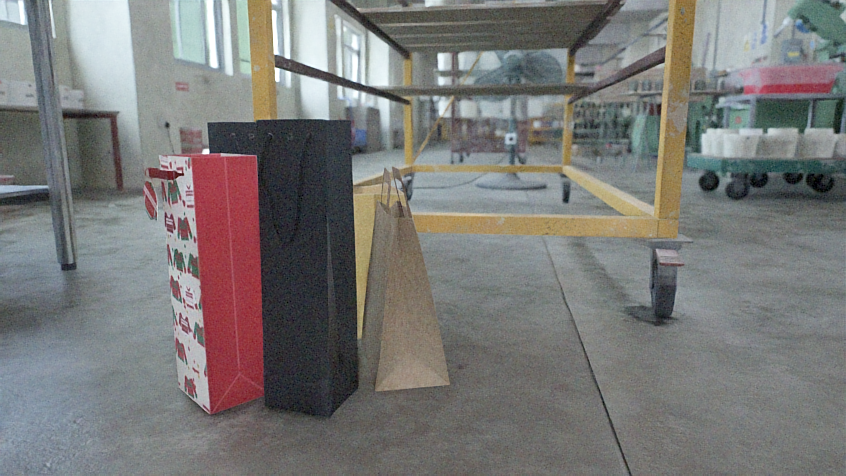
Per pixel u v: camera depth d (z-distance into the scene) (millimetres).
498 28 2265
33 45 1423
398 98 2680
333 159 737
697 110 7609
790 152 2980
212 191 705
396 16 2027
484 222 1176
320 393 732
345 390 783
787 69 3554
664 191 1112
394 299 811
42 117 1455
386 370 814
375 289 878
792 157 2952
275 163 708
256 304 768
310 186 696
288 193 708
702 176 3496
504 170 3003
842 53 4004
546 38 2508
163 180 760
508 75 3752
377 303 847
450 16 2029
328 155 732
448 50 2866
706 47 7311
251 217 746
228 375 752
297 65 1372
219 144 839
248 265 752
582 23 2165
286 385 747
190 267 724
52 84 1460
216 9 5898
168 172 683
